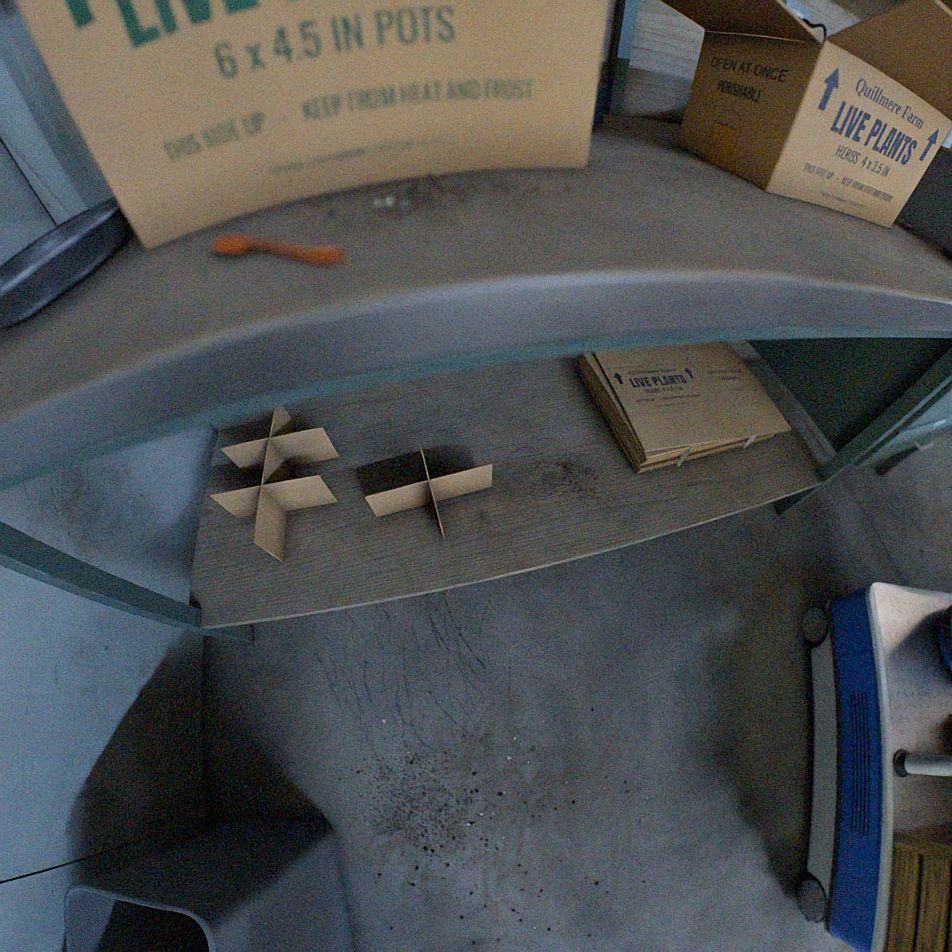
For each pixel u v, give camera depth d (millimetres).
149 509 744
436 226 191
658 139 417
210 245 206
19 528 391
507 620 888
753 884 510
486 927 515
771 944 418
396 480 846
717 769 670
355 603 697
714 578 926
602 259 168
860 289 186
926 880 246
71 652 441
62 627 437
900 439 665
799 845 538
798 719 705
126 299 176
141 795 468
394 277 158
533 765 709
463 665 832
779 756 665
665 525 777
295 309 147
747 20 192
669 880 546
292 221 213
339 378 236
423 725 758
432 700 789
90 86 113
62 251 170
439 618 892
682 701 765
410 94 196
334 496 797
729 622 859
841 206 300
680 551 972
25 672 341
